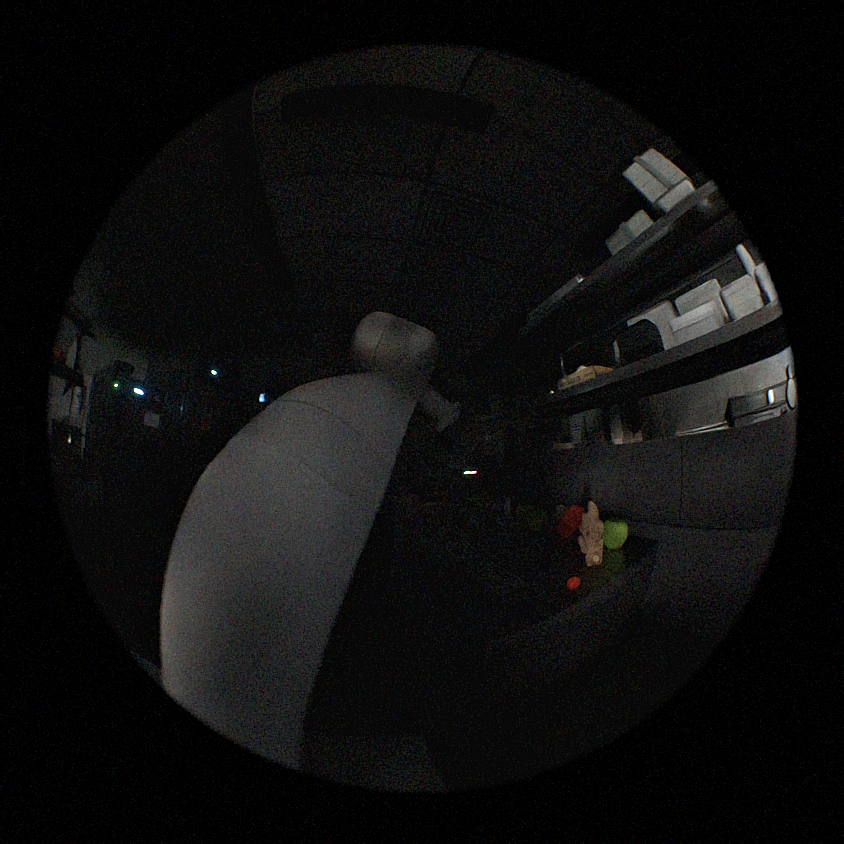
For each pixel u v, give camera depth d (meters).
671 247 0.308
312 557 0.063
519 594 0.303
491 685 0.190
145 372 1.082
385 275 2.045
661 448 0.381
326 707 0.363
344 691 0.487
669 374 0.469
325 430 0.094
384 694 0.506
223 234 1.085
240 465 0.066
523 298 2.321
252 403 2.107
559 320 0.928
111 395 0.500
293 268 1.769
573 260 1.572
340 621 1.035
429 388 0.575
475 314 2.741
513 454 5.152
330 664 0.585
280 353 2.264
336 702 0.408
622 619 0.262
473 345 3.625
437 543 0.585
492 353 3.900
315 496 0.074
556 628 0.224
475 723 0.156
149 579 0.315
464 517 0.789
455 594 0.330
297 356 2.309
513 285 2.117
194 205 0.639
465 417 0.585
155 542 0.673
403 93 0.322
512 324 2.794
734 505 0.136
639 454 0.449
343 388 0.120
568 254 1.535
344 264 1.837
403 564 0.892
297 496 0.069
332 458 0.088
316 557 0.064
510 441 5.364
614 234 0.463
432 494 1.057
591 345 2.999
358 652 0.781
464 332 3.218
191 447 1.221
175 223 0.667
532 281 2.011
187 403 1.222
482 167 0.884
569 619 0.231
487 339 3.398
